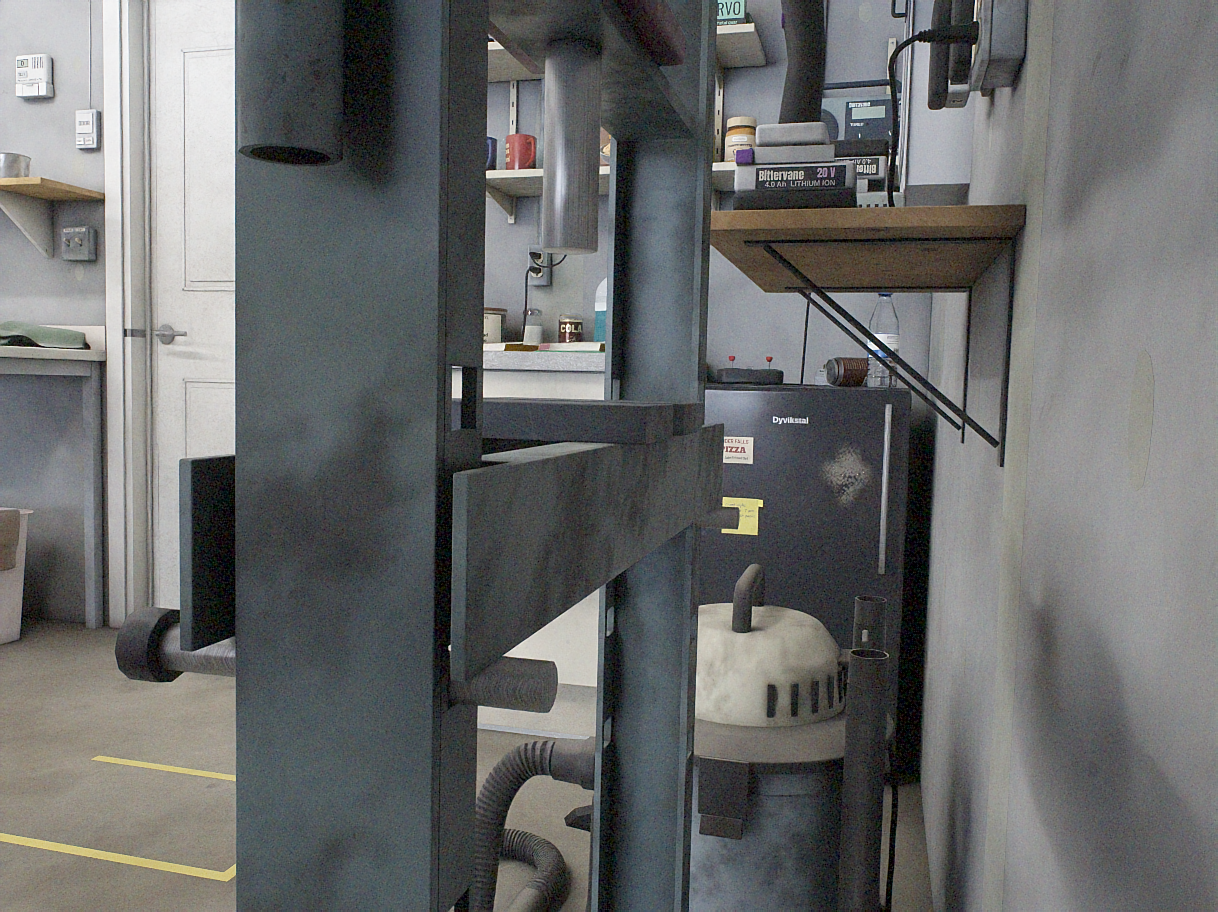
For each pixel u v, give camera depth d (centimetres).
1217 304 37.0
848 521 204.3
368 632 34.9
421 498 34.0
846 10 253.3
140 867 166.9
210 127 312.4
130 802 192.1
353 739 35.3
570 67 57.7
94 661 285.3
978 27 96.0
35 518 331.1
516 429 52.6
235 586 36.2
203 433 320.0
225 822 184.5
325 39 30.6
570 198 58.2
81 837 177.1
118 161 312.0
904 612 258.6
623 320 86.5
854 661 108.6
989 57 94.4
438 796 35.1
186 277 318.7
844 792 110.2
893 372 143.3
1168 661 41.1
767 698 116.3
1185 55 42.5
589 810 144.9
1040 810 68.8
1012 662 84.8
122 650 38.6
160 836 178.2
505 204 273.9
